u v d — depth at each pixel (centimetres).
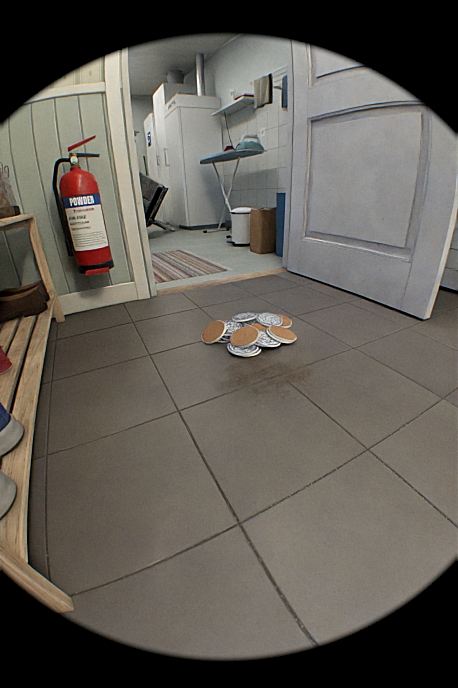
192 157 341.7
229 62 281.7
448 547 34.7
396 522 40.2
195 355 88.3
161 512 44.4
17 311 85.4
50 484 48.8
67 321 117.7
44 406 68.8
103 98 93.4
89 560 37.2
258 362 83.2
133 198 116.1
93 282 124.3
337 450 54.0
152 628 29.4
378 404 64.8
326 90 107.1
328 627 28.5
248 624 30.0
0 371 57.2
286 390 71.2
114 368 83.6
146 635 28.5
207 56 312.2
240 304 126.2
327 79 105.2
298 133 130.8
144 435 59.7
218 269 181.6
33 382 54.5
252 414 64.1
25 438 41.1
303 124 125.9
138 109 460.6
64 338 103.5
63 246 112.1
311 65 108.5
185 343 95.6
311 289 140.7
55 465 52.7
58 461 53.6
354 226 120.5
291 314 114.1
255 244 224.0
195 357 87.2
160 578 35.4
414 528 38.8
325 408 64.7
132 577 35.4
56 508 44.6
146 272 133.9
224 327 93.6
